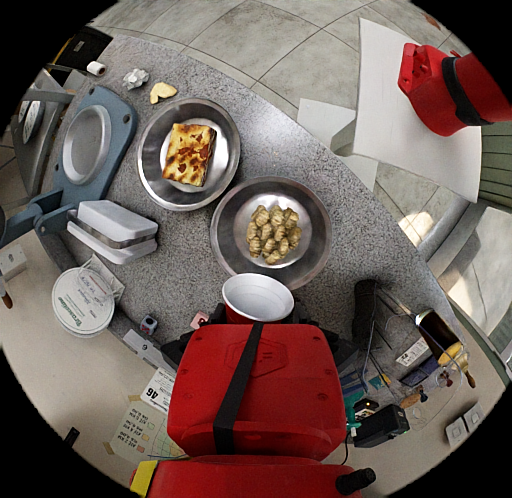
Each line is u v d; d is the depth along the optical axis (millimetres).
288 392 86
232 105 297
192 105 273
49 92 196
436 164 283
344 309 392
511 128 262
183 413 71
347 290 378
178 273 403
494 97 71
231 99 294
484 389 263
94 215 276
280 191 331
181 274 403
